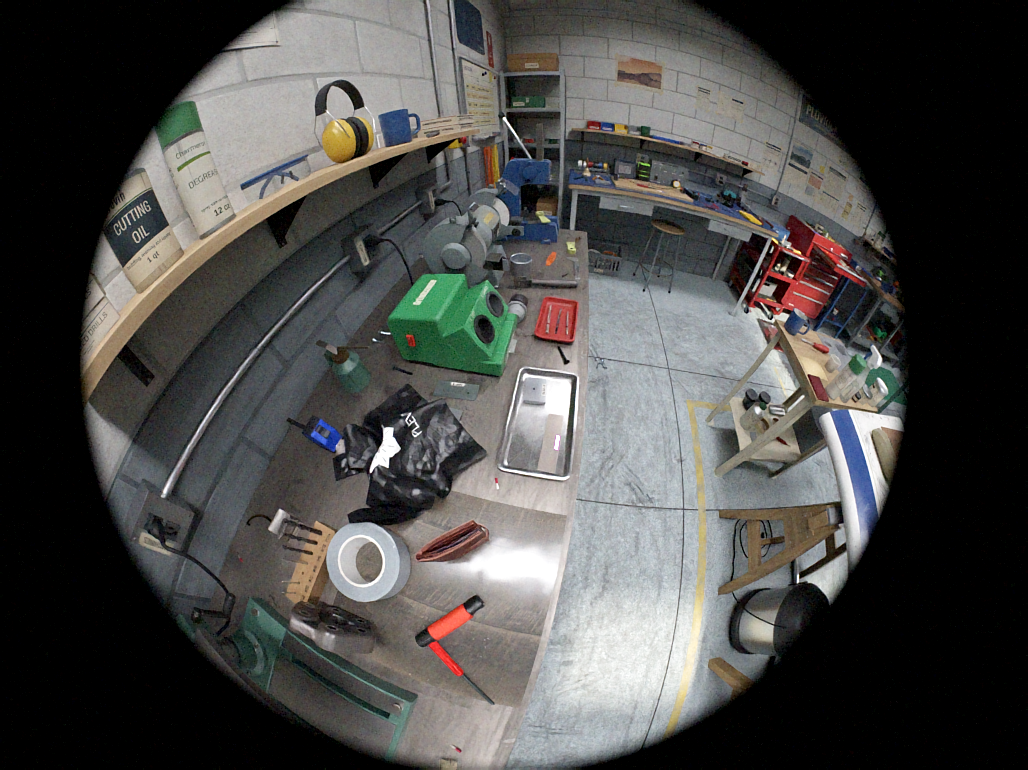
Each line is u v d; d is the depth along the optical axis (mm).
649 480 1217
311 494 436
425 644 257
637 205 1667
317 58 308
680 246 2324
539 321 694
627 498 1175
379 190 716
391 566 317
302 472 467
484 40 1007
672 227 1867
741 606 601
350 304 720
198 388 316
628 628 758
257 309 431
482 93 1197
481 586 335
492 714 186
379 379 622
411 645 267
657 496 1154
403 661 247
